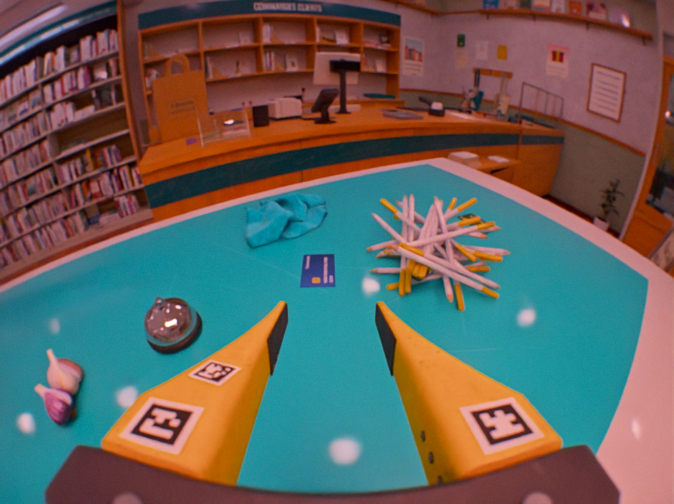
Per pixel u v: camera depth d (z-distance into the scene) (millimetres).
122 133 2009
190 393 68
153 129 2087
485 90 3186
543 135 2140
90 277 439
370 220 600
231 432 64
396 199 693
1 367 218
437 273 435
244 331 353
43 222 1852
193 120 1208
